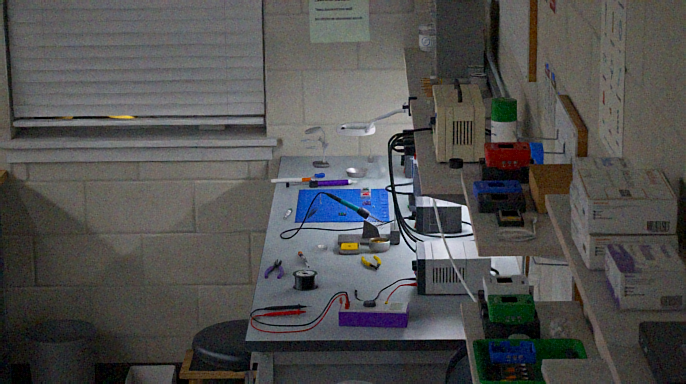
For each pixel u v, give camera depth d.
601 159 2.561
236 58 6.235
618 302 2.109
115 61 6.250
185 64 6.253
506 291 3.333
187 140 6.254
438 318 4.509
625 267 2.112
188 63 6.251
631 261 2.136
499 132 4.285
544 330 3.268
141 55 6.249
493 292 3.334
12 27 6.226
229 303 6.444
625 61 2.878
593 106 3.289
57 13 6.208
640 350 1.969
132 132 6.392
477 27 5.559
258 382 4.646
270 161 6.303
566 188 3.051
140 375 6.457
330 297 4.692
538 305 3.412
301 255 5.036
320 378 4.460
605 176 2.364
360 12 6.157
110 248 6.399
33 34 6.220
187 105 6.280
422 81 5.560
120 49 6.238
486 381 2.953
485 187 3.166
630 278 2.094
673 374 1.816
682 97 2.362
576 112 3.541
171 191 6.338
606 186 2.312
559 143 3.661
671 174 2.456
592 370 2.666
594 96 3.273
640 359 1.941
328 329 4.438
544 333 3.251
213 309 6.452
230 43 6.214
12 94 6.278
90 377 6.270
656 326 1.964
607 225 2.255
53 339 6.397
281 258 5.053
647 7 2.648
